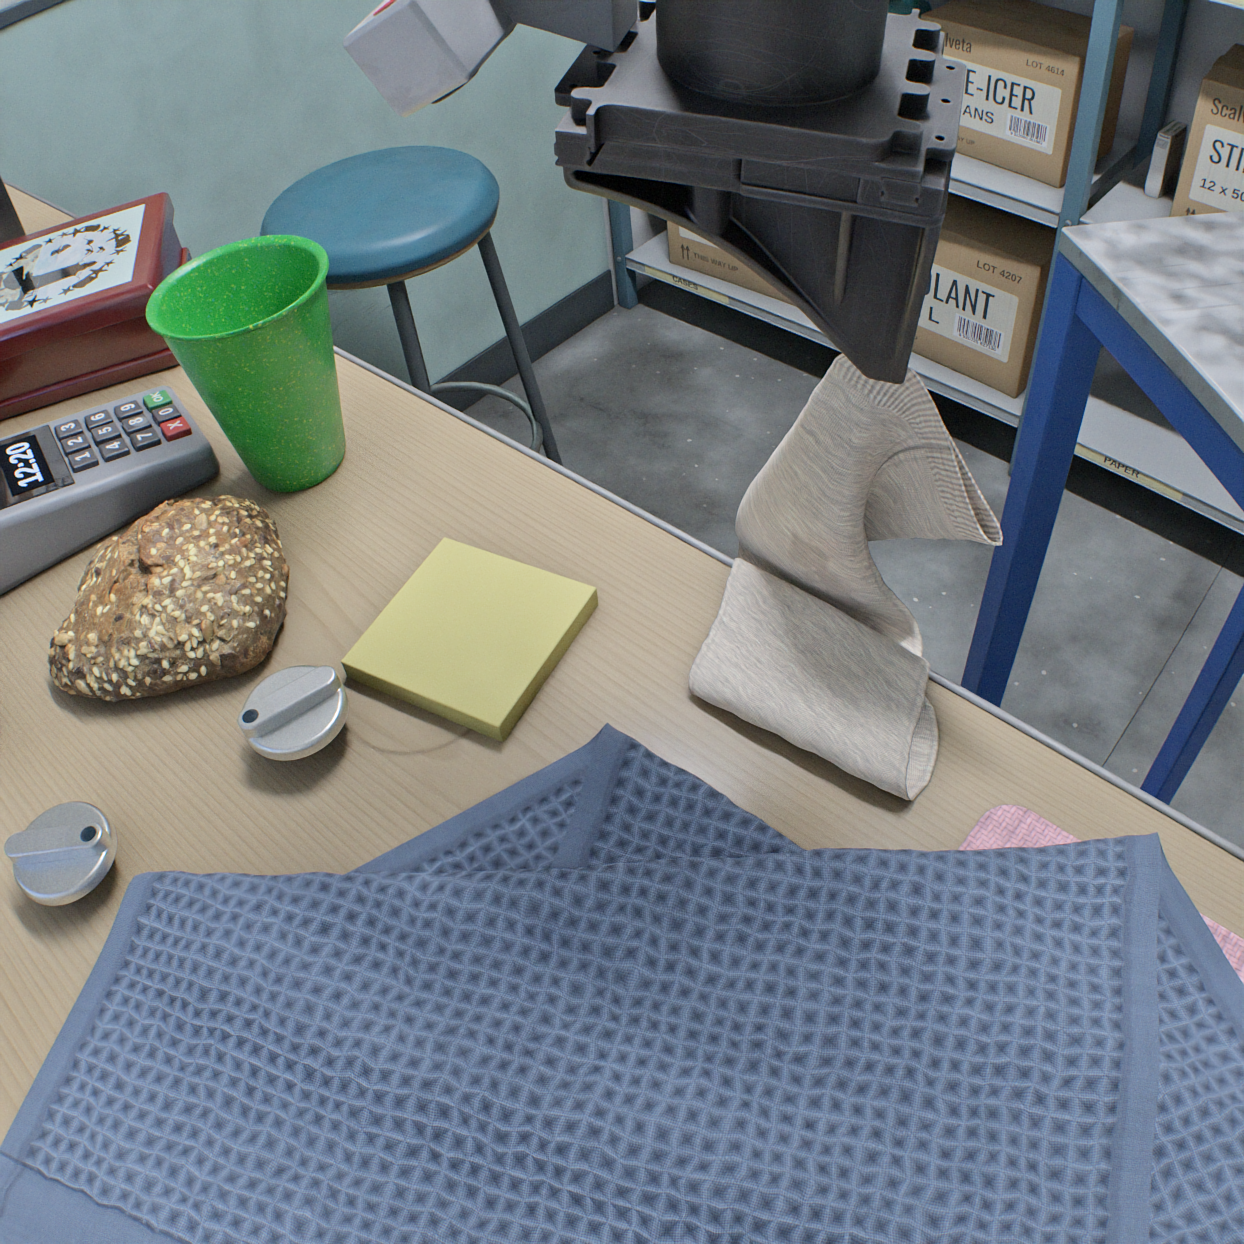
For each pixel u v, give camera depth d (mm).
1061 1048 290
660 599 439
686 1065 304
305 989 325
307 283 474
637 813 362
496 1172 290
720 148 239
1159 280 526
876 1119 287
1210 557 1648
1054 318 602
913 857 333
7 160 1172
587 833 363
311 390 465
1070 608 1604
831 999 313
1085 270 554
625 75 245
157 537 428
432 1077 303
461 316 1934
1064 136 1409
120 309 555
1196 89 1469
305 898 344
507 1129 294
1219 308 506
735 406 1994
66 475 480
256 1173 296
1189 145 1285
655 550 458
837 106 235
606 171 265
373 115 1566
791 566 433
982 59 1425
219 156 1404
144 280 556
